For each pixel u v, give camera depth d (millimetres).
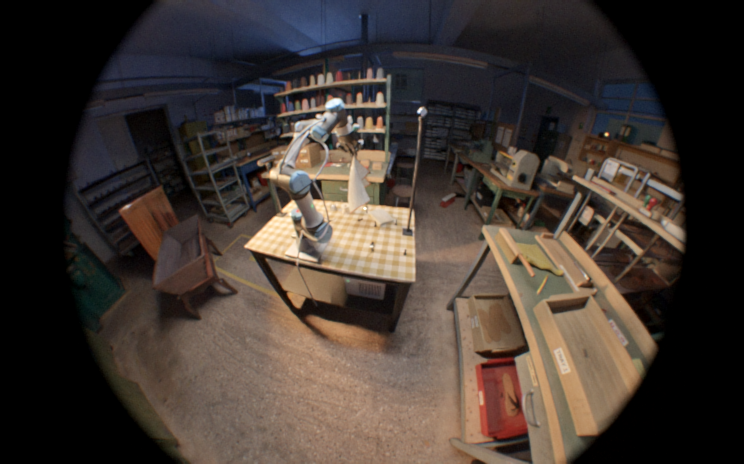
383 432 534
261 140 3033
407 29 2554
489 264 1606
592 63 1092
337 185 1347
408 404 668
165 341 671
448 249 1837
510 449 318
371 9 1863
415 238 2009
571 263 494
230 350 822
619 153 1129
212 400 497
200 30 1194
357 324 1147
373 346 1004
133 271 1102
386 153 1517
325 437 494
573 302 339
